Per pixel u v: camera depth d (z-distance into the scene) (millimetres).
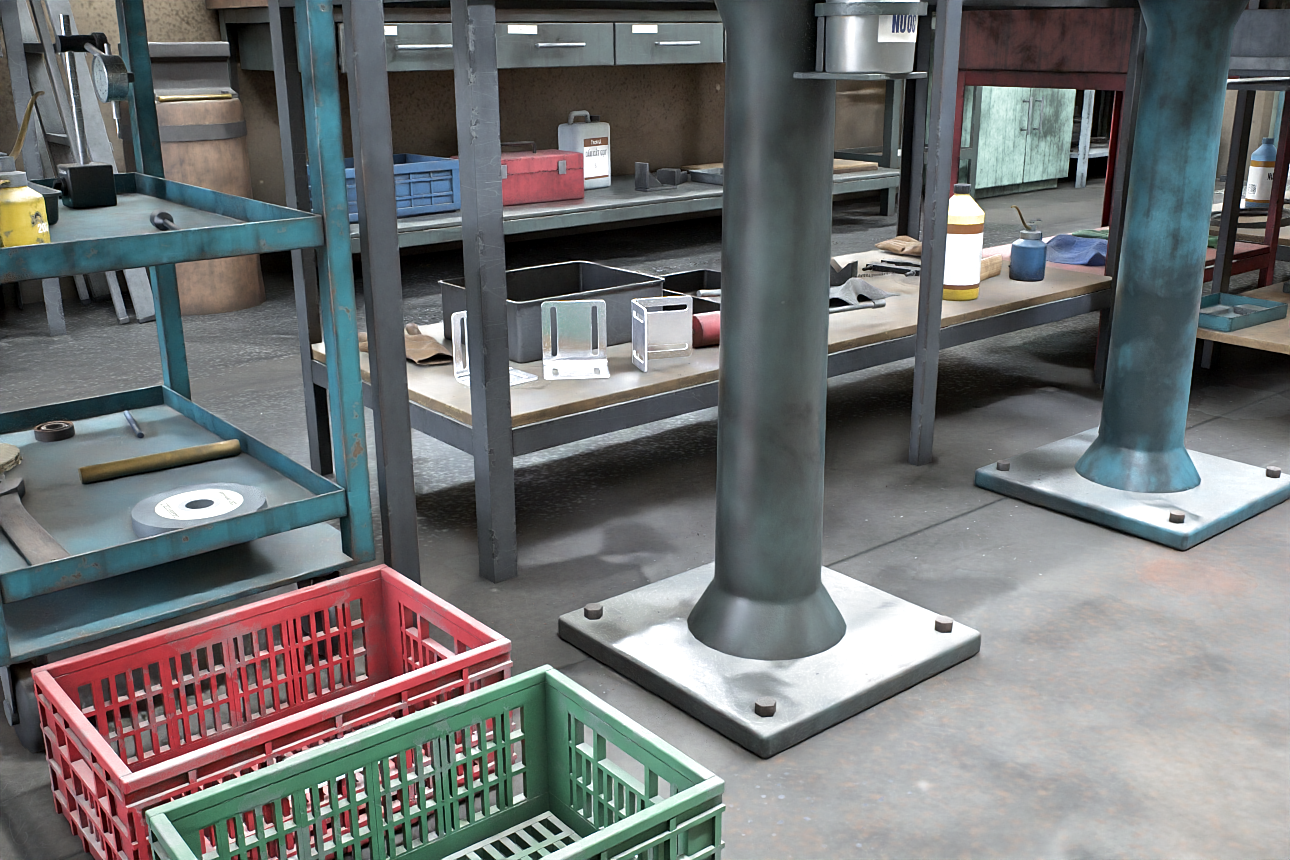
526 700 1186
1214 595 1725
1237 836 1211
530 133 4598
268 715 1371
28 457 1690
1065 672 1521
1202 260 1955
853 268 2573
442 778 1145
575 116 4706
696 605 1586
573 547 1898
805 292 1397
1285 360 2940
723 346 1453
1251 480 2069
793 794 1282
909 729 1399
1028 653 1568
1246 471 2111
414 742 1115
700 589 1677
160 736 1394
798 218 1369
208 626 1299
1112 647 1582
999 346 3085
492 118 1597
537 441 1764
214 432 1782
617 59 3892
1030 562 1835
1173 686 1488
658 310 2156
